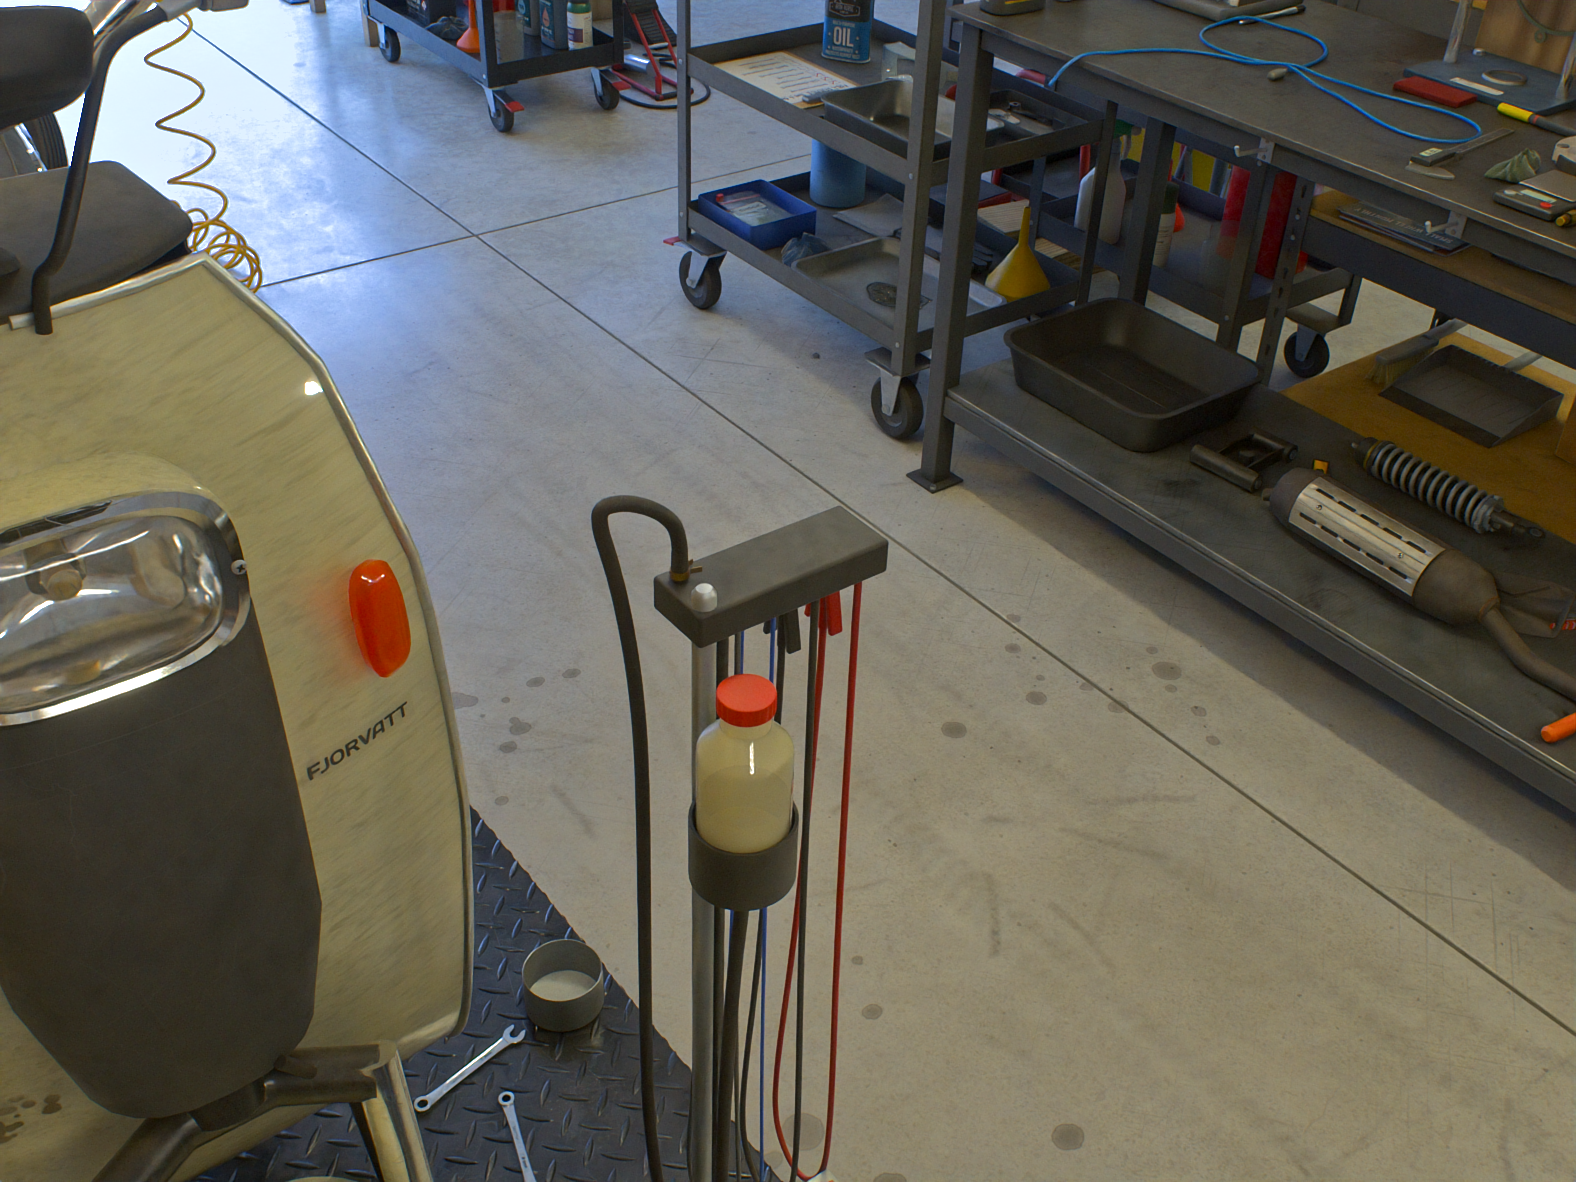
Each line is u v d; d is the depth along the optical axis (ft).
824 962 6.694
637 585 8.820
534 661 8.251
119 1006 2.900
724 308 11.624
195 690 2.850
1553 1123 6.176
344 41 16.222
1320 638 7.689
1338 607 7.742
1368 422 9.897
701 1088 4.114
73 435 2.729
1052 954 6.772
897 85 9.964
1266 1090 6.251
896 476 9.831
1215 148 9.639
